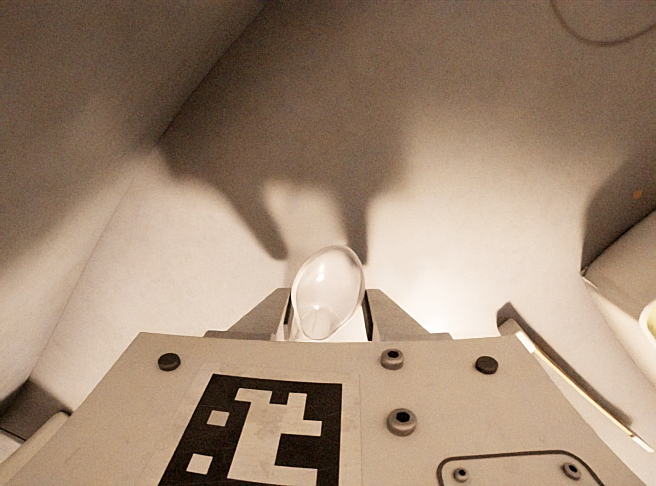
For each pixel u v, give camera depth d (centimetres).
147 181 16.9
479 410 6.5
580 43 12.9
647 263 13.5
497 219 16.4
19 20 5.5
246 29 13.9
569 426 5.8
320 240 17.4
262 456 5.5
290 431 6.2
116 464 5.0
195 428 6.0
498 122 14.6
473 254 17.1
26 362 20.6
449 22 13.2
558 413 6.1
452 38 13.4
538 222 16.2
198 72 13.6
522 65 13.5
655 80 13.2
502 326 18.3
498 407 6.5
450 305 18.3
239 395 7.1
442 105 14.6
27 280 12.9
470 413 6.4
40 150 8.3
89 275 19.4
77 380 23.5
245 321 12.6
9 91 6.3
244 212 17.2
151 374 7.5
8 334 14.9
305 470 5.3
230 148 16.0
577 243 16.5
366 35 13.7
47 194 10.1
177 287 19.1
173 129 15.8
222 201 17.0
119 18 7.2
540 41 13.0
